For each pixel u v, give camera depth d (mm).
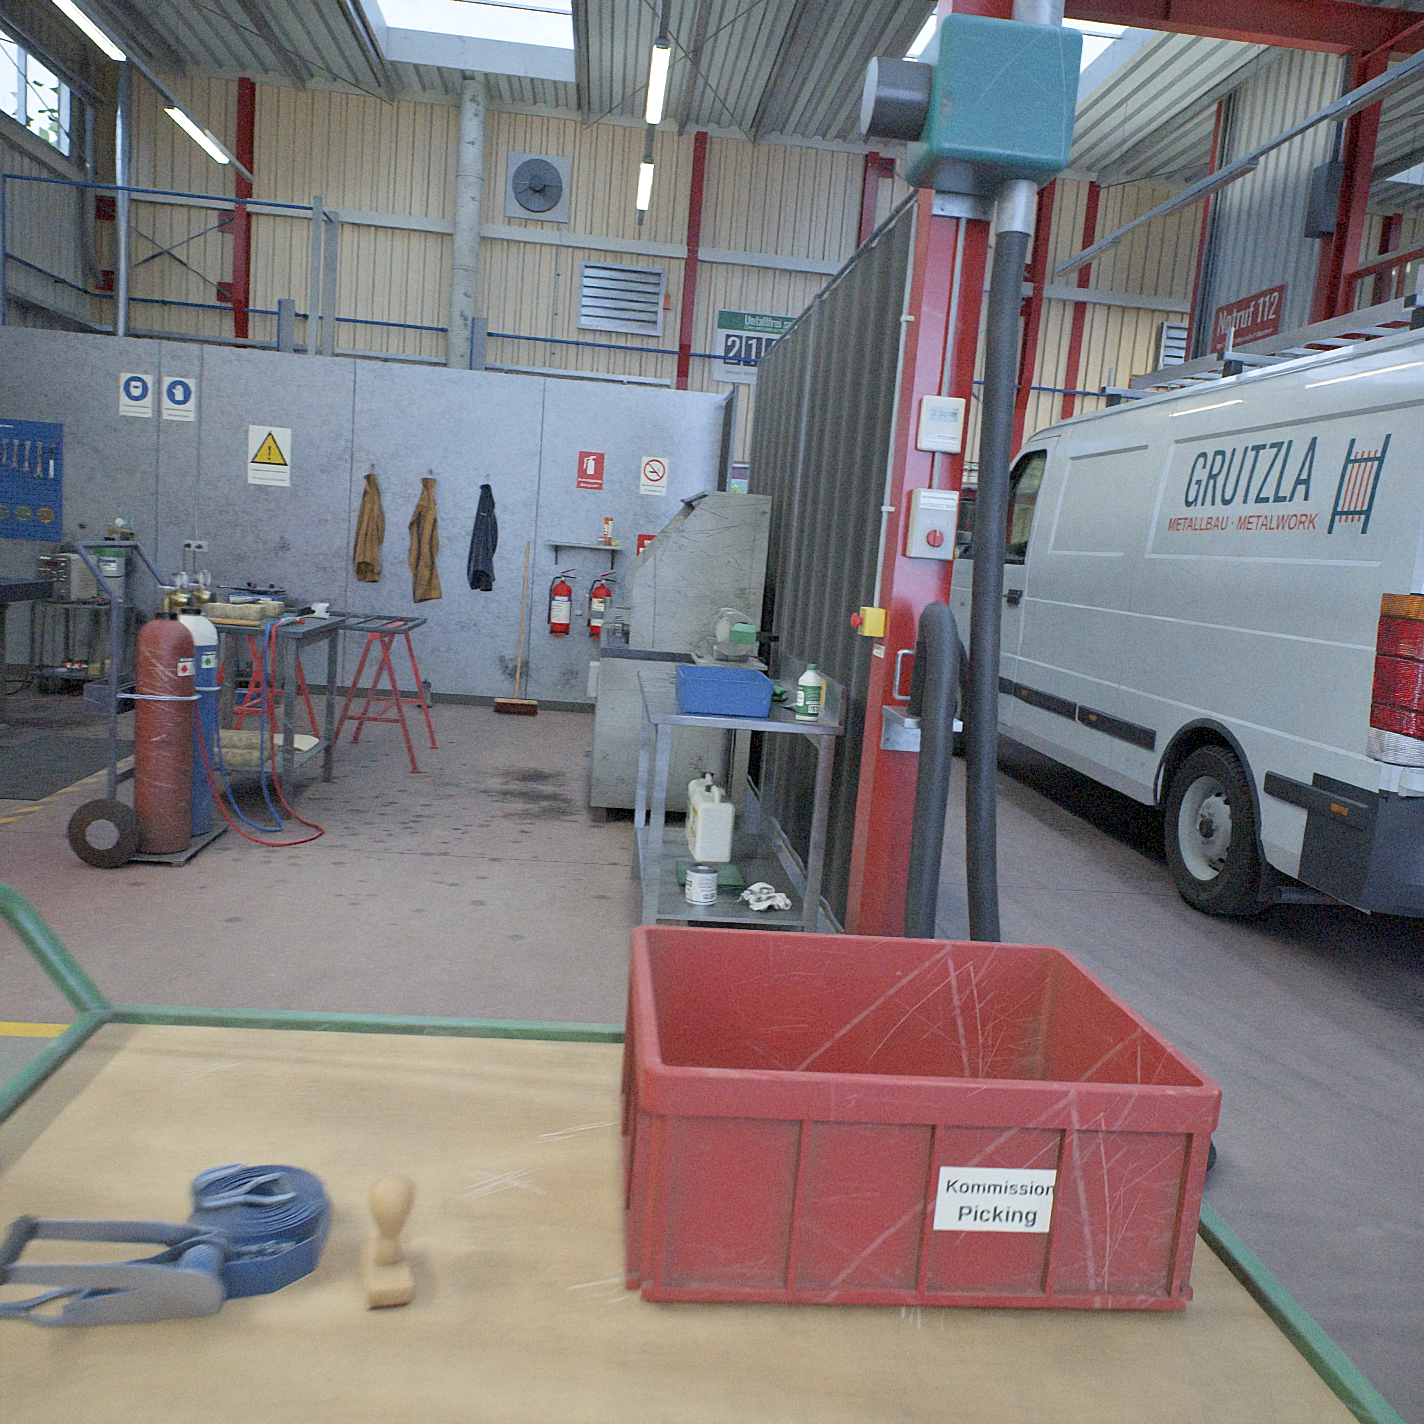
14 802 5216
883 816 3256
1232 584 4881
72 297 13186
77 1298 741
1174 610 5368
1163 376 6410
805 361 5418
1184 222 14559
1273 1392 765
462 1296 793
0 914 1130
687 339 14073
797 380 5515
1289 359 5474
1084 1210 816
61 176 12673
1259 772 4591
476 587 8937
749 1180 791
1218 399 5302
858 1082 780
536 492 8939
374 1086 1075
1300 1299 2331
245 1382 699
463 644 9049
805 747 4709
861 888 3285
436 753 7109
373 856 4844
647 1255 795
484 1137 1002
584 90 12713
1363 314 4729
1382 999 4123
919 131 2824
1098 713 6045
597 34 11576
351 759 6730
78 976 1151
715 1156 786
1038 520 7170
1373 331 4921
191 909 4035
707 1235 793
